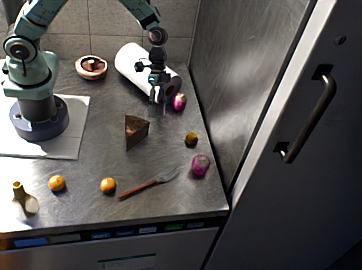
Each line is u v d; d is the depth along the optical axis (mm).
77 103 1177
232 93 983
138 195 992
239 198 975
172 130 1180
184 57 1463
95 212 938
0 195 932
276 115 742
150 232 1038
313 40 604
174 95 1206
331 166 931
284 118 738
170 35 1370
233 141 990
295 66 662
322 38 593
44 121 1040
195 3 1287
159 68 925
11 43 845
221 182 1108
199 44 1291
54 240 963
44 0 792
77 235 966
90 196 968
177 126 1196
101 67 1303
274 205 1047
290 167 896
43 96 956
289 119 744
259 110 817
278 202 1036
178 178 1052
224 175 1077
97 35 1312
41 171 999
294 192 1006
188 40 1403
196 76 1350
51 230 904
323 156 885
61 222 906
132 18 1286
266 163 860
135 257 1146
